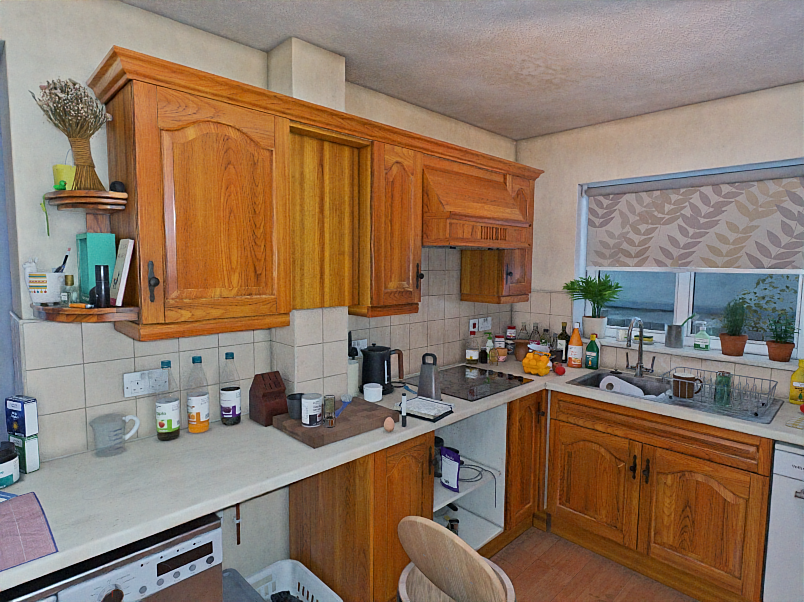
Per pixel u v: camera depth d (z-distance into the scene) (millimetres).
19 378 1535
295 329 1883
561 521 2624
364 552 1751
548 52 1910
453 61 2005
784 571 1858
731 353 2473
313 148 1861
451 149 2279
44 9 1425
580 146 2970
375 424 1807
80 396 1552
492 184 2563
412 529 1506
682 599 2152
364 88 2314
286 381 1953
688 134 2535
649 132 2674
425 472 1919
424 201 2179
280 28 1734
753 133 2330
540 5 1563
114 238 1441
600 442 2371
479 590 1433
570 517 2512
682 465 2104
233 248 1557
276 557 2138
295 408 1775
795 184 2300
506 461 2400
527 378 2606
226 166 1521
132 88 1323
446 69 2088
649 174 2686
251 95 1547
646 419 2206
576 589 2211
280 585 2047
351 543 1808
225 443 1656
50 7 1434
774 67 2035
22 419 1393
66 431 1531
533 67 2058
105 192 1373
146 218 1363
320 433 1652
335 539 1887
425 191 2171
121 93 1401
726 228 2516
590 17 1636
